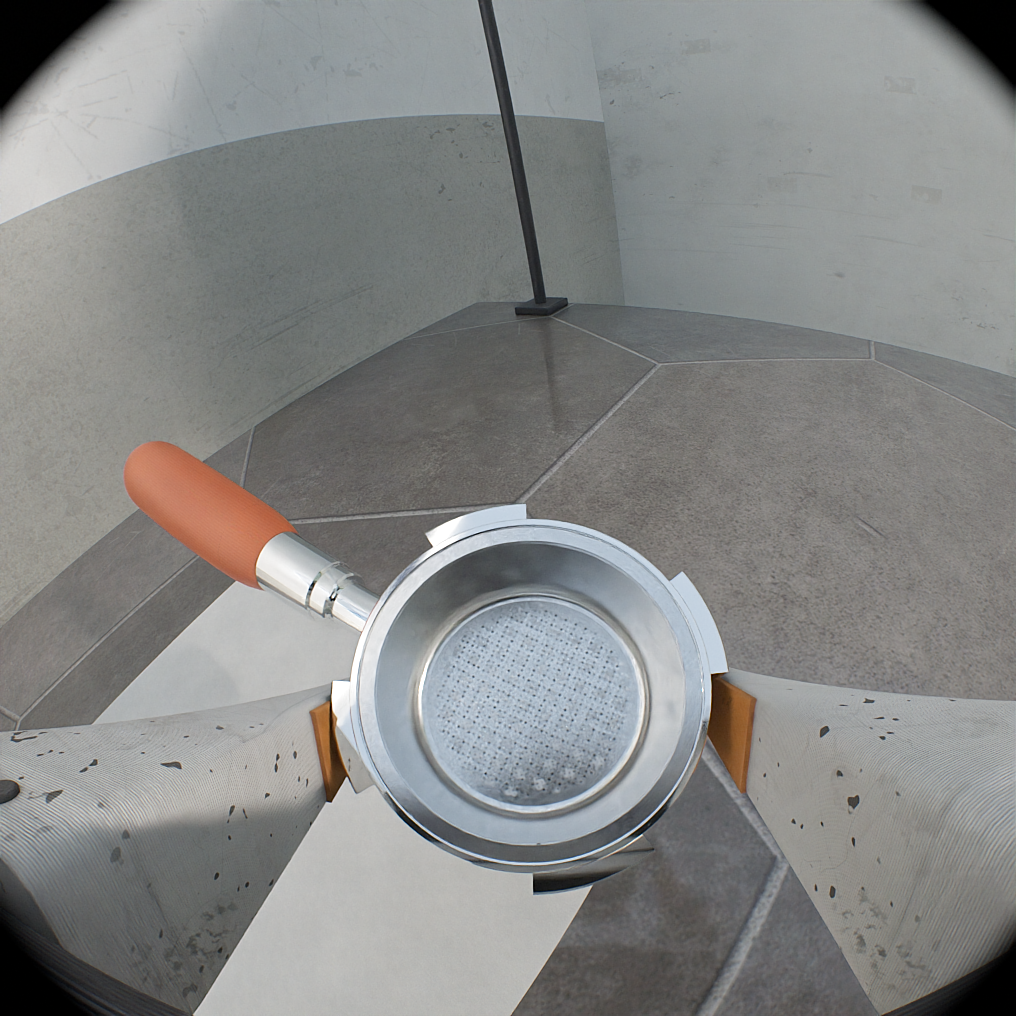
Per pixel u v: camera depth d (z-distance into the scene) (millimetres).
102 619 295
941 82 617
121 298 455
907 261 1007
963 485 243
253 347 649
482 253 1011
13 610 410
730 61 917
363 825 165
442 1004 107
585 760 91
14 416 376
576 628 105
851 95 798
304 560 118
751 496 278
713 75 974
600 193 1358
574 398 419
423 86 708
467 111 820
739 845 135
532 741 93
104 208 388
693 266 1453
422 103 725
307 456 431
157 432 556
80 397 447
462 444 388
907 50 615
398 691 88
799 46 780
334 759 75
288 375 717
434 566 88
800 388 375
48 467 430
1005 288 843
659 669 89
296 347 714
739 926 113
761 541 248
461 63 751
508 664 102
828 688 62
